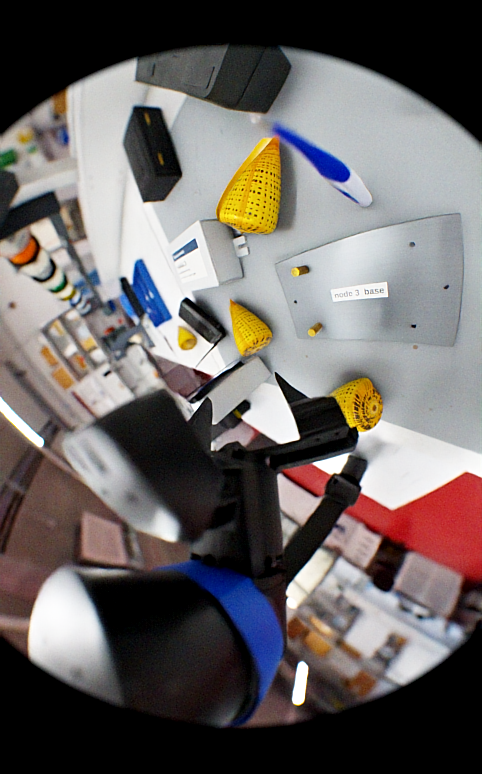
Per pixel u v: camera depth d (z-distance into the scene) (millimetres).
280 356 247
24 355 1608
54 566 749
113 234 346
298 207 94
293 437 534
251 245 154
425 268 59
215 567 50
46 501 1329
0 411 933
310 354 200
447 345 71
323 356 186
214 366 482
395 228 57
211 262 158
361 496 1844
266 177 70
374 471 308
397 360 117
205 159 95
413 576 1068
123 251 451
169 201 170
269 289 182
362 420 138
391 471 263
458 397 79
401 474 242
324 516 242
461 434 84
